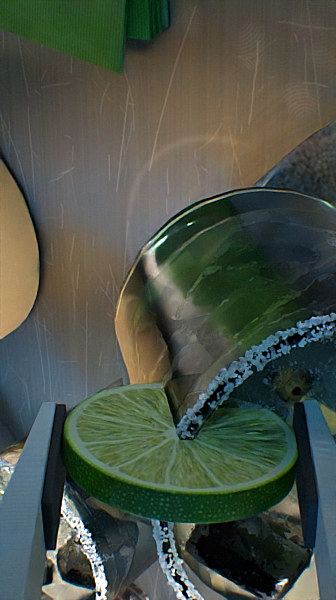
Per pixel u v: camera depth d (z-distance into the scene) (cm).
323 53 42.1
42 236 56.5
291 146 44.8
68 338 58.4
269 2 42.7
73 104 51.5
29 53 51.9
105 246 53.9
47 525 21.0
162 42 46.8
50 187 54.7
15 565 19.0
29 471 21.4
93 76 50.0
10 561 19.1
